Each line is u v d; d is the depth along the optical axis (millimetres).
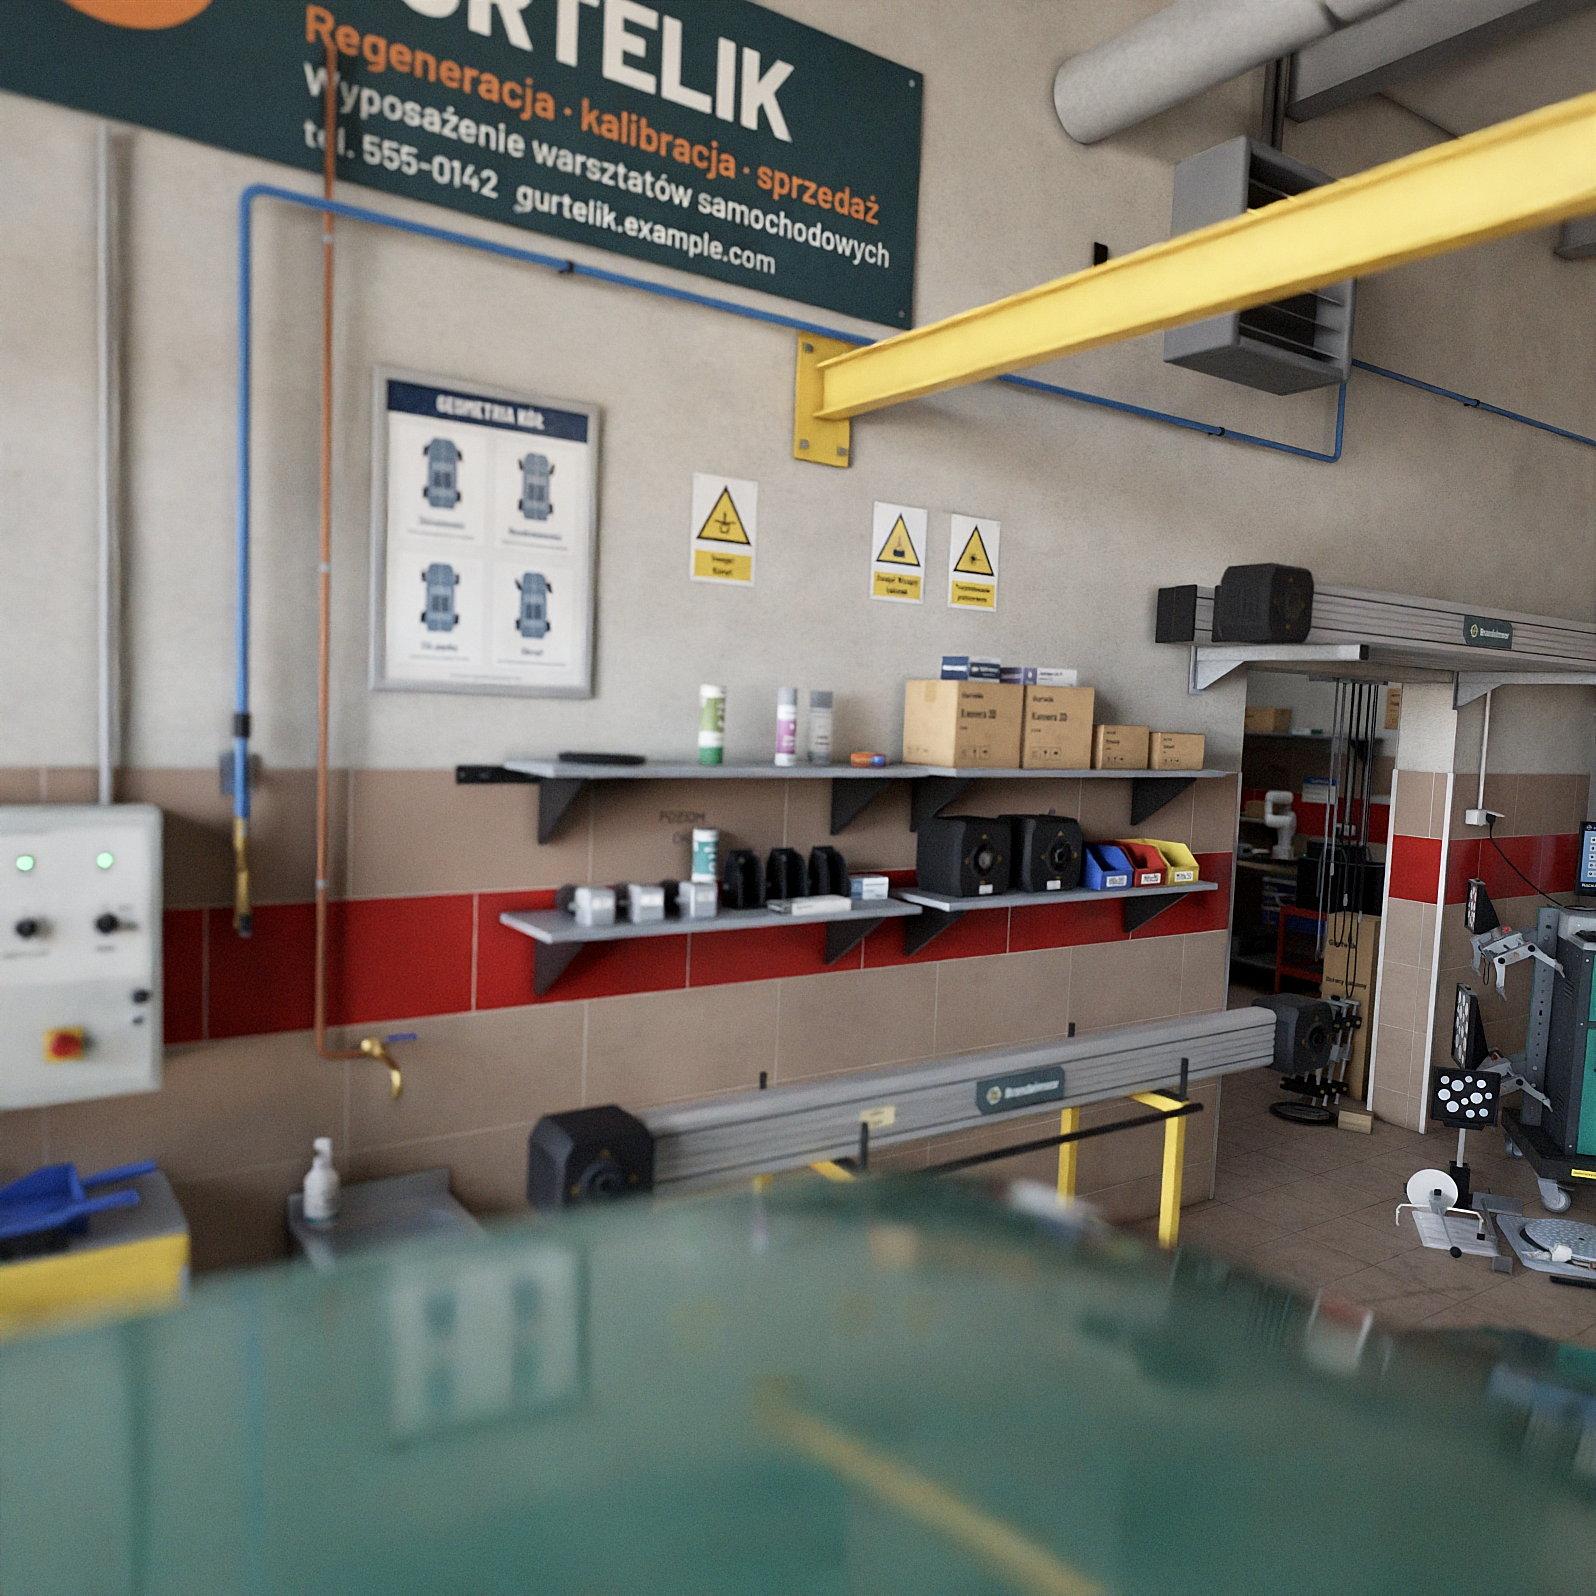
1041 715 3742
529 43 2921
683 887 3134
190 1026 2696
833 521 3550
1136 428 4229
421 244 2833
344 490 2784
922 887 3743
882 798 3735
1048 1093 3496
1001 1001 4095
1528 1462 680
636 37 3071
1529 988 6189
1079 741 3833
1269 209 2273
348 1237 2832
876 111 3496
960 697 3540
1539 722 6017
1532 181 1931
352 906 2871
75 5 2411
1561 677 5170
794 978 3607
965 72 3679
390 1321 748
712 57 3193
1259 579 3655
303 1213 2856
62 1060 2392
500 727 3040
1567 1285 4206
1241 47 3392
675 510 3260
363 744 2857
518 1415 632
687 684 3326
